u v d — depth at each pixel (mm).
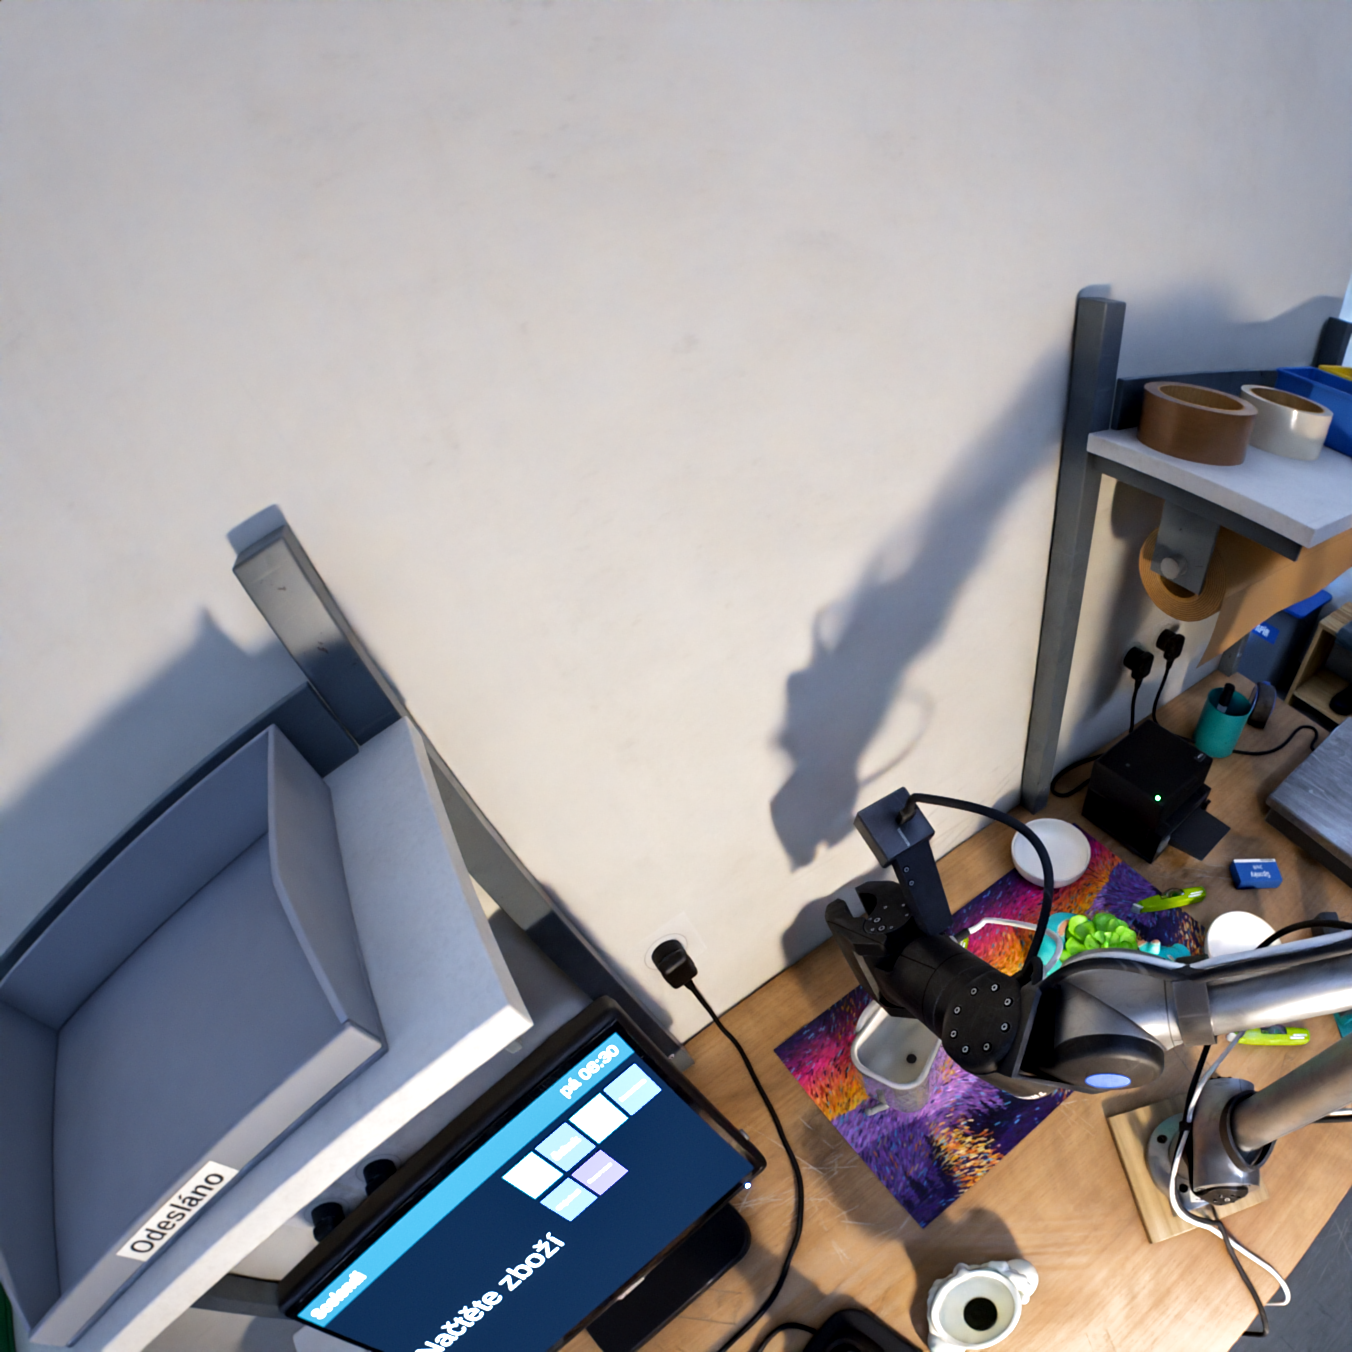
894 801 455
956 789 832
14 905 153
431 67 92
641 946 606
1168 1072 751
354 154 103
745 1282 618
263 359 140
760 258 264
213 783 199
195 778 201
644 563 365
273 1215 155
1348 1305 1282
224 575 186
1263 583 597
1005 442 488
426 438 223
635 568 363
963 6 178
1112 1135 706
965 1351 586
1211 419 430
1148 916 867
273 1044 177
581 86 137
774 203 241
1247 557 550
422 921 213
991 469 502
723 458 349
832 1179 682
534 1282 425
